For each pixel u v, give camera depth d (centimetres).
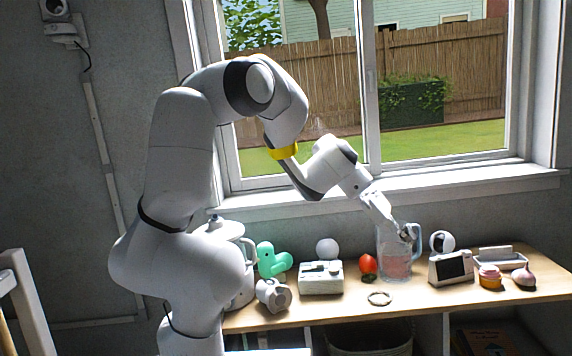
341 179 100.0
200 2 125.1
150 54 119.1
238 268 59.8
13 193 131.1
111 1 115.1
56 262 138.0
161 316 143.8
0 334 92.9
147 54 119.1
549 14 120.1
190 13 118.6
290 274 129.9
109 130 125.3
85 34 116.6
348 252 136.7
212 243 60.1
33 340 103.4
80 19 115.3
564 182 129.7
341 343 135.2
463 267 112.8
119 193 131.0
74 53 119.0
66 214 133.1
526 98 132.7
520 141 139.0
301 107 82.6
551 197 131.1
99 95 122.4
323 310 108.3
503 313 140.4
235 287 59.6
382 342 127.1
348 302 110.6
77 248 136.5
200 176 63.1
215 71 67.5
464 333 129.3
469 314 140.5
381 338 135.4
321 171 97.5
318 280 113.8
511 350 119.7
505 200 131.4
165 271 59.5
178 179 61.2
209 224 112.1
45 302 142.3
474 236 134.9
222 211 129.5
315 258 137.3
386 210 104.2
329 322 105.3
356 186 103.7
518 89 136.0
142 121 124.5
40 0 104.5
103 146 125.3
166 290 60.2
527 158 137.7
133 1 115.1
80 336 146.1
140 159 127.9
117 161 128.1
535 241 135.4
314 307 110.2
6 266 97.6
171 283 59.1
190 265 57.9
